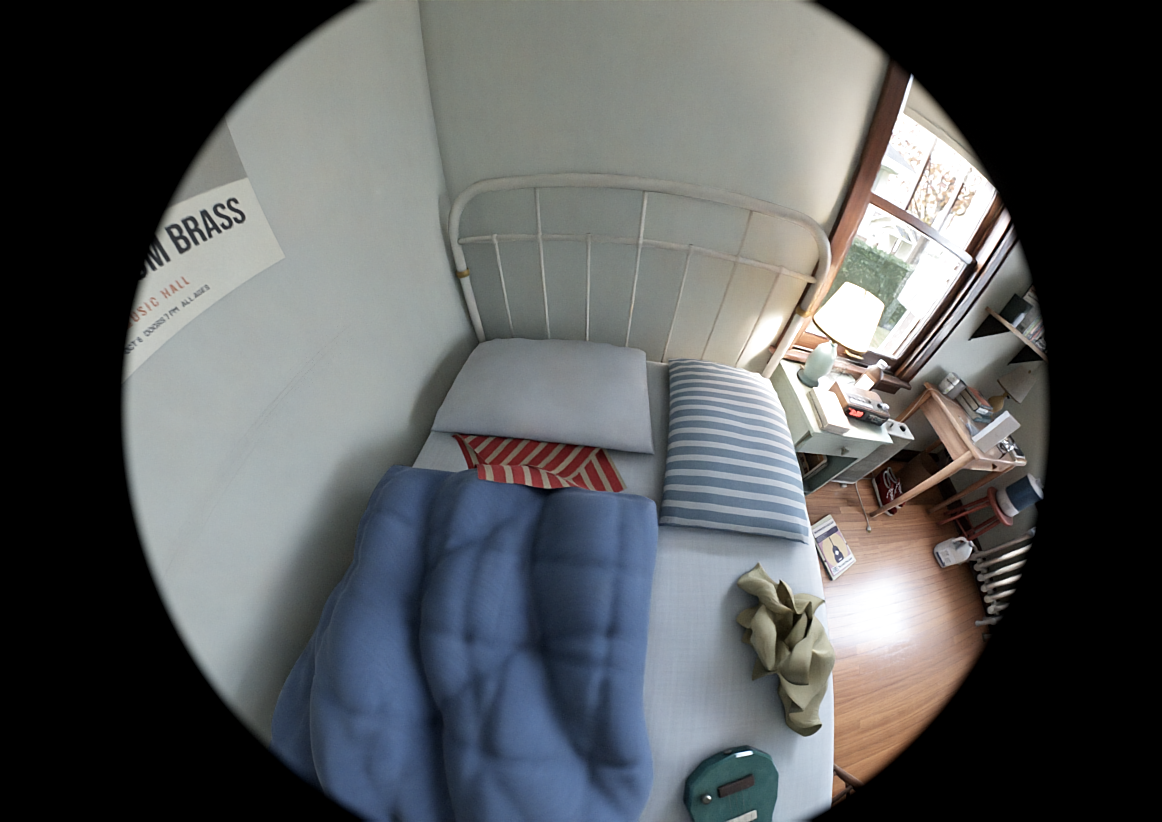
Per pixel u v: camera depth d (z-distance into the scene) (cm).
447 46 32.8
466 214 74.4
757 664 34.8
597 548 40.5
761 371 105.9
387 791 11.6
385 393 63.3
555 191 67.2
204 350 18.3
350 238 41.6
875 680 52.4
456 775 16.0
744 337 95.3
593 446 67.8
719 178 56.3
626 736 22.8
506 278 93.0
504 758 18.8
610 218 71.9
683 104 43.2
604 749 21.9
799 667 26.4
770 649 32.5
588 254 74.4
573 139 54.8
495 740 20.5
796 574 46.9
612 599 36.9
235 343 23.4
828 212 52.9
